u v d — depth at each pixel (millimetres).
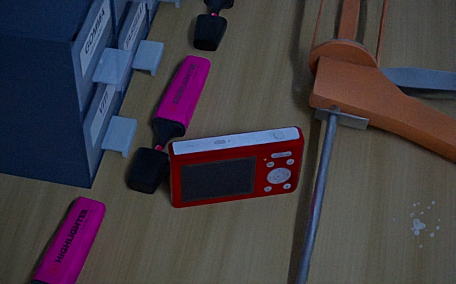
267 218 579
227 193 578
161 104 625
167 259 555
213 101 650
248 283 545
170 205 584
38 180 594
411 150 624
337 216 582
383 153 621
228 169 557
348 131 634
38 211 576
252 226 574
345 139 629
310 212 562
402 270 554
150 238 565
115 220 574
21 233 563
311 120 641
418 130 603
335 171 609
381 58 689
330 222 579
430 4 739
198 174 555
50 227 568
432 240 571
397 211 586
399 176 607
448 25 721
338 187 599
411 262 559
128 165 606
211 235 568
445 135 601
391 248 566
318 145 624
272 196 592
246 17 716
